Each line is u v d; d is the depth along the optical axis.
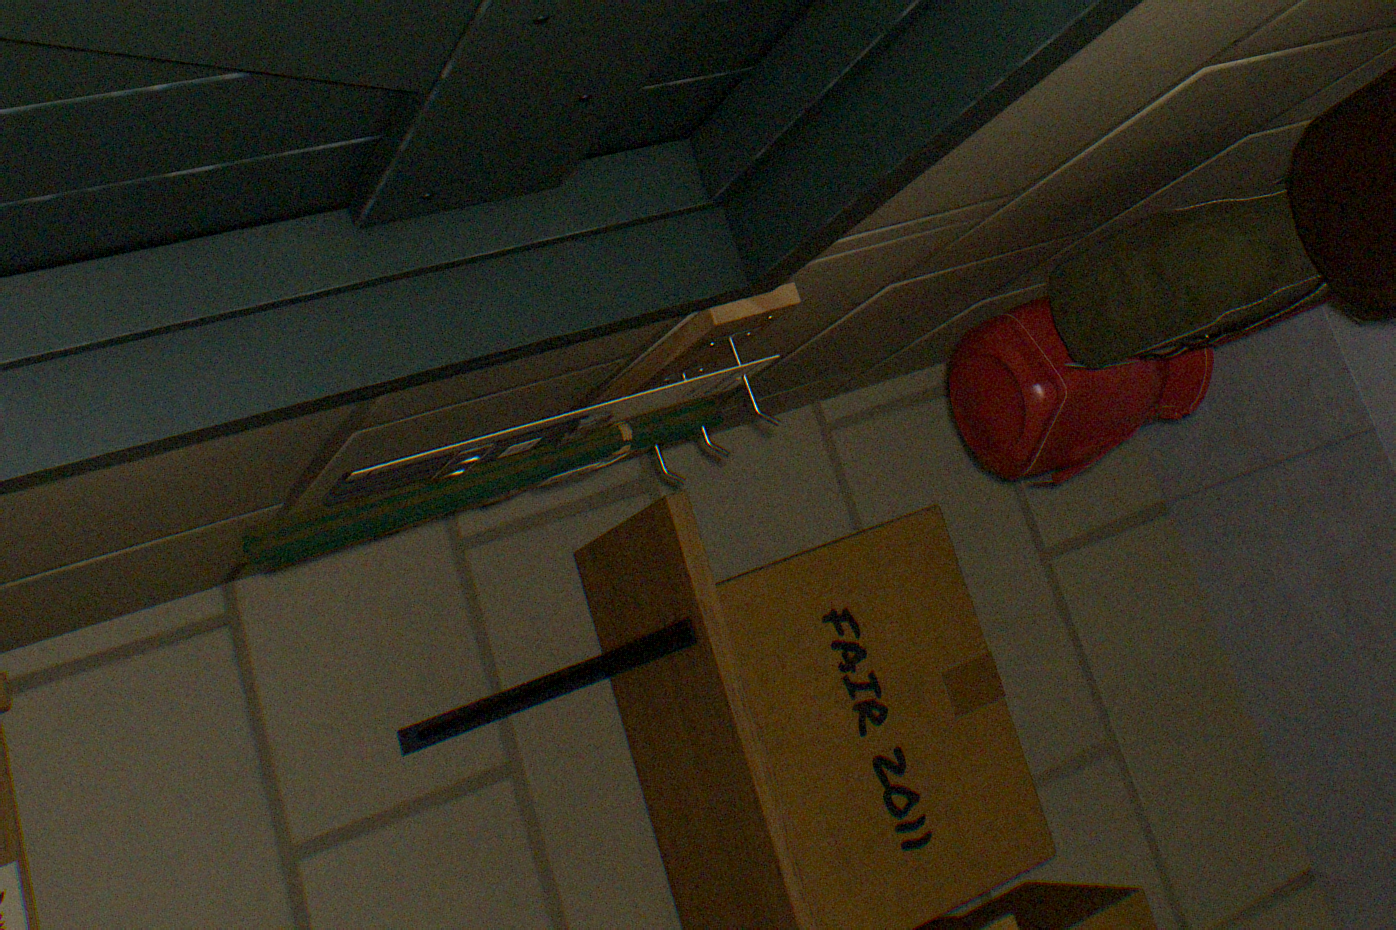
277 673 1.652
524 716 1.732
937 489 2.045
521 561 1.797
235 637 1.651
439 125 0.882
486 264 1.049
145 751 1.576
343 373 0.984
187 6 0.660
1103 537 2.117
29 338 0.905
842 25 0.943
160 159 0.844
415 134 0.881
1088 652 2.037
